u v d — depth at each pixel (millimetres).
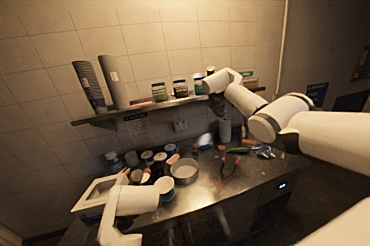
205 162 778
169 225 499
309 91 1270
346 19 1050
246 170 636
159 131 984
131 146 968
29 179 841
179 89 671
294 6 872
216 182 594
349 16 1046
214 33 808
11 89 625
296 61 1078
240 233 756
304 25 957
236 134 1112
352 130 117
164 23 713
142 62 767
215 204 491
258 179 560
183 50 803
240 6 779
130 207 222
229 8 768
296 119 186
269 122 204
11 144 725
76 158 882
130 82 794
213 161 773
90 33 636
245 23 832
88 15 603
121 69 750
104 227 180
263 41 920
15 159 764
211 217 563
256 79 735
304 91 1259
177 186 611
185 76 874
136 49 729
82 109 772
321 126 147
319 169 1408
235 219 645
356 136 113
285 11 863
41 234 1056
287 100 218
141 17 671
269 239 860
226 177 588
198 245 658
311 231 846
